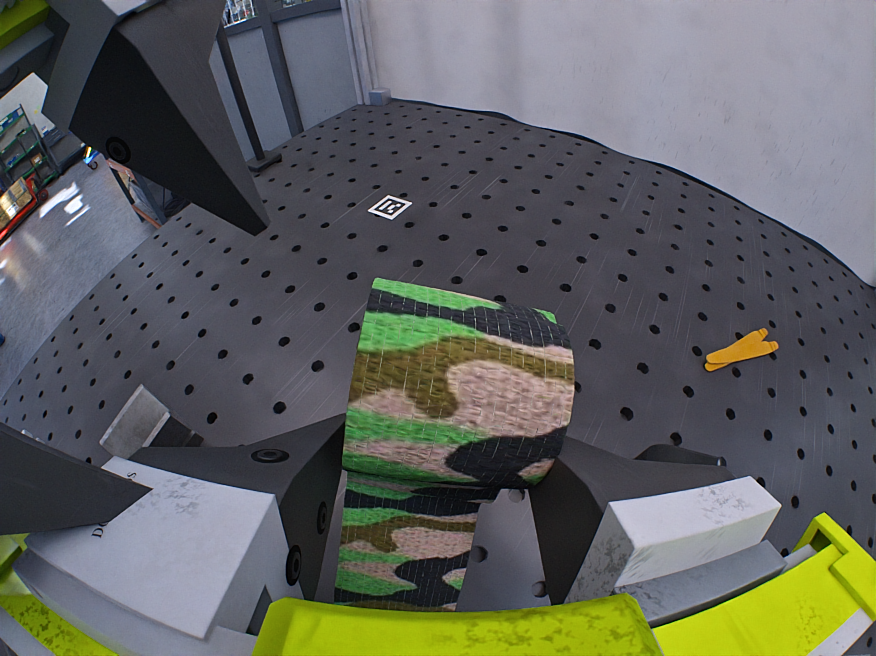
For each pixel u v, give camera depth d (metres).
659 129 0.482
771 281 0.348
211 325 0.358
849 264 0.357
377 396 0.072
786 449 0.223
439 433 0.074
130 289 0.416
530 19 0.456
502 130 0.603
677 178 0.496
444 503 0.123
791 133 0.322
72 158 4.267
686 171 0.507
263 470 0.060
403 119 0.664
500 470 0.080
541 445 0.077
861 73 0.168
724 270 0.362
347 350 0.327
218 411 0.294
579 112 0.557
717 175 0.469
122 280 0.433
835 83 0.216
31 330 1.449
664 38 0.363
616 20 0.385
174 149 0.060
